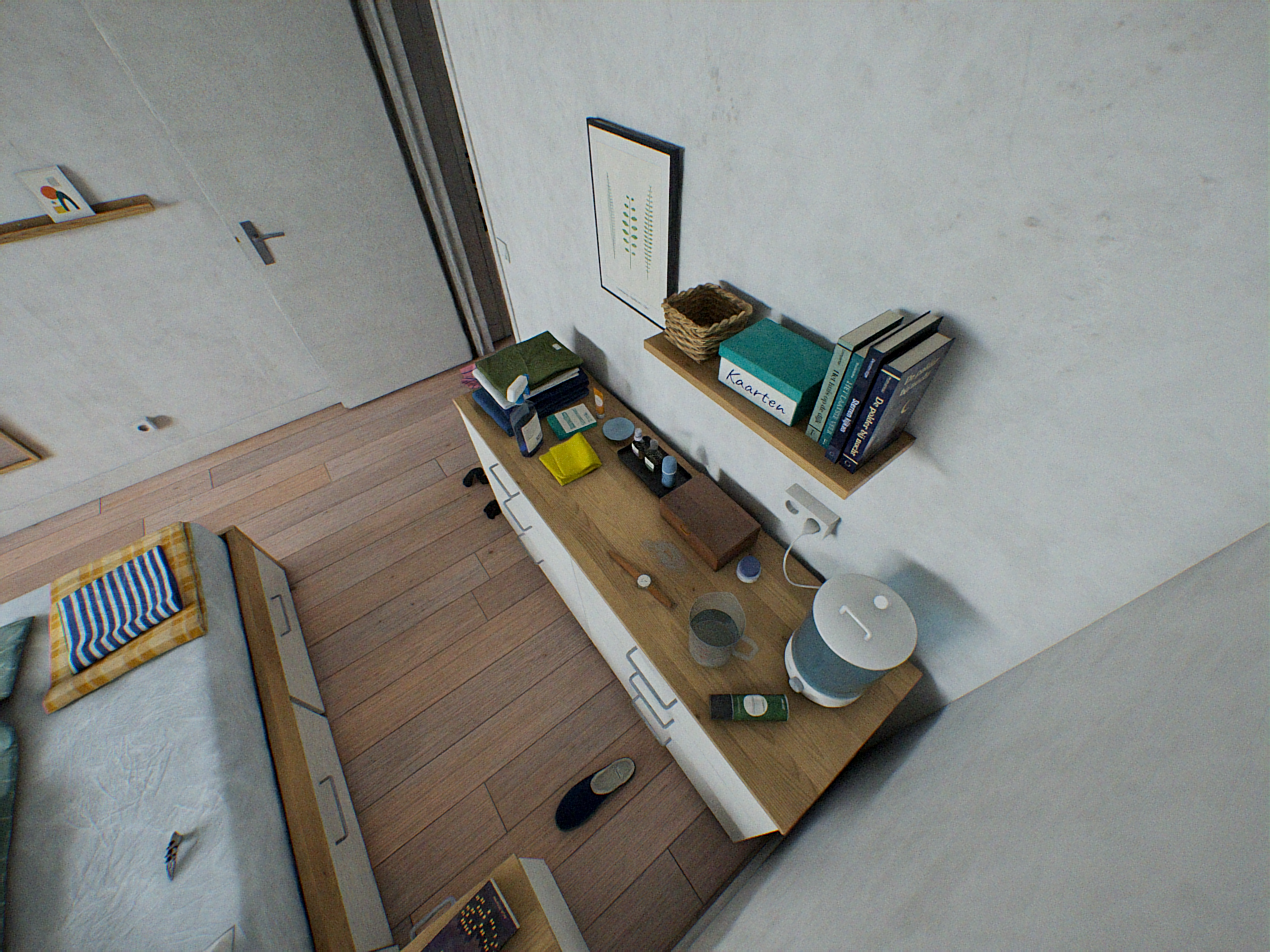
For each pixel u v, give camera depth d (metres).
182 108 1.766
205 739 1.255
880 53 0.597
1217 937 0.228
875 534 1.016
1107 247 0.515
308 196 2.156
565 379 1.603
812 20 0.641
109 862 1.084
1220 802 0.288
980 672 0.960
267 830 1.189
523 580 2.131
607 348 1.625
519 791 1.605
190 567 1.576
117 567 1.570
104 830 1.124
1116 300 0.530
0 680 1.332
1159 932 0.254
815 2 0.628
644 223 1.099
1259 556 0.474
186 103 1.765
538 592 2.092
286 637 1.797
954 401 0.738
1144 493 0.594
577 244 1.450
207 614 1.500
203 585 1.569
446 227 2.624
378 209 2.356
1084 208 0.515
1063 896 0.333
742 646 1.118
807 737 0.990
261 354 2.537
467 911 0.988
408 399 2.960
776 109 0.743
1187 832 0.290
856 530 1.058
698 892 1.432
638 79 0.940
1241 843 0.256
